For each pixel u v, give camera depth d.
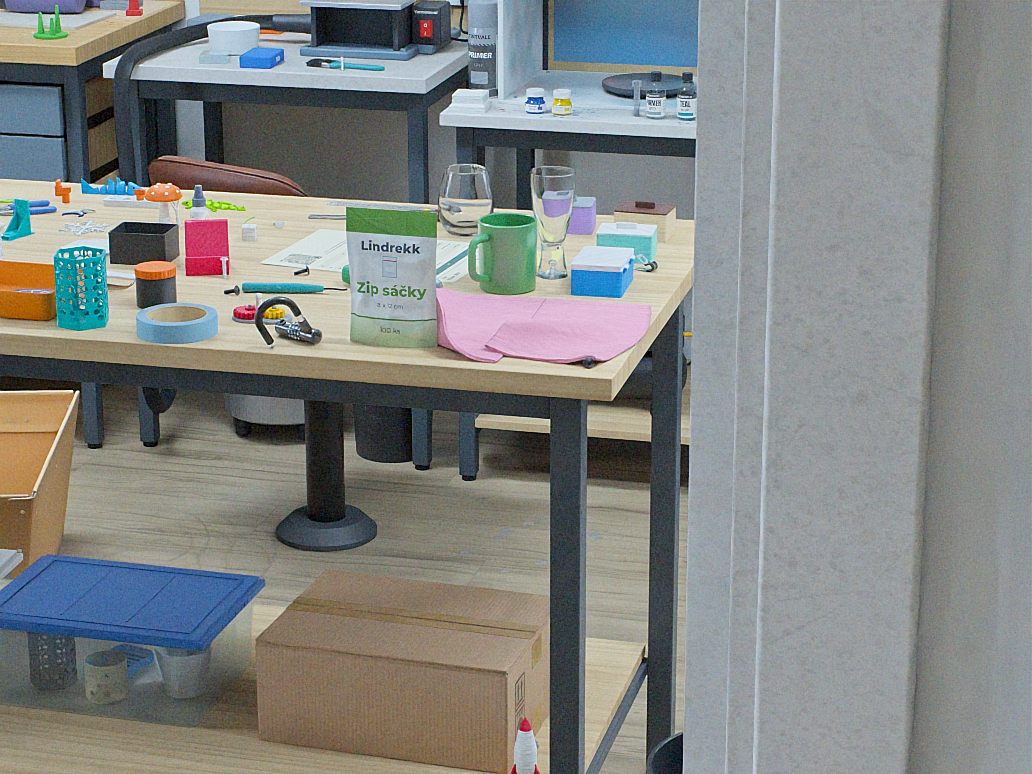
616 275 3.393
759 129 0.877
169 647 3.647
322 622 3.664
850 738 0.924
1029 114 0.852
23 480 4.978
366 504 5.207
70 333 3.248
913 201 0.859
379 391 3.211
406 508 5.185
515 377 3.094
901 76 0.847
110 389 5.943
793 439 0.895
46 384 5.980
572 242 3.685
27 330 3.261
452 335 3.219
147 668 3.898
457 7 5.601
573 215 3.721
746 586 0.930
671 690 3.959
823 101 0.856
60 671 3.871
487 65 5.168
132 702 3.781
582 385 3.075
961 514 0.901
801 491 0.900
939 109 0.848
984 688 0.918
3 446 4.965
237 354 3.178
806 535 0.905
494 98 5.196
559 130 5.003
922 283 0.867
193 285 3.466
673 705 3.984
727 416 1.078
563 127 4.999
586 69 5.430
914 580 0.900
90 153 5.493
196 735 3.674
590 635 4.564
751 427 0.910
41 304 3.287
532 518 5.129
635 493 5.267
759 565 0.914
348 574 3.840
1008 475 0.892
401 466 5.428
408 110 5.164
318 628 3.644
